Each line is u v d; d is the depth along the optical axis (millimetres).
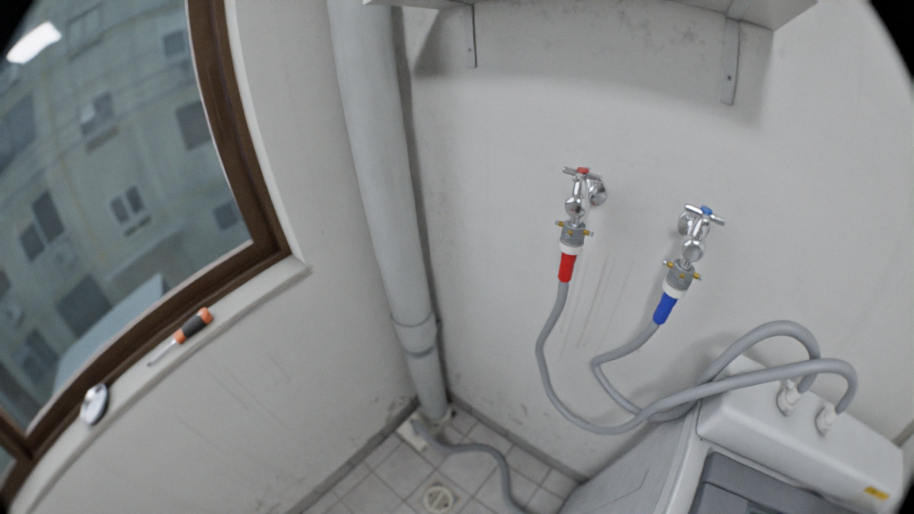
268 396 660
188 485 482
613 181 392
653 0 198
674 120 281
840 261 160
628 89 300
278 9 333
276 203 569
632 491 372
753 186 241
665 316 359
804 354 244
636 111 310
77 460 196
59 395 225
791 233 219
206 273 547
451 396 1322
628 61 276
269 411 675
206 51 343
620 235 430
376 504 979
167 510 416
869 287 118
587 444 802
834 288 178
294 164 521
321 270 676
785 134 173
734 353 242
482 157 531
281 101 440
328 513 932
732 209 279
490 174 542
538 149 448
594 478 722
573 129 389
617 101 320
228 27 323
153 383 391
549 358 713
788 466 169
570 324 607
